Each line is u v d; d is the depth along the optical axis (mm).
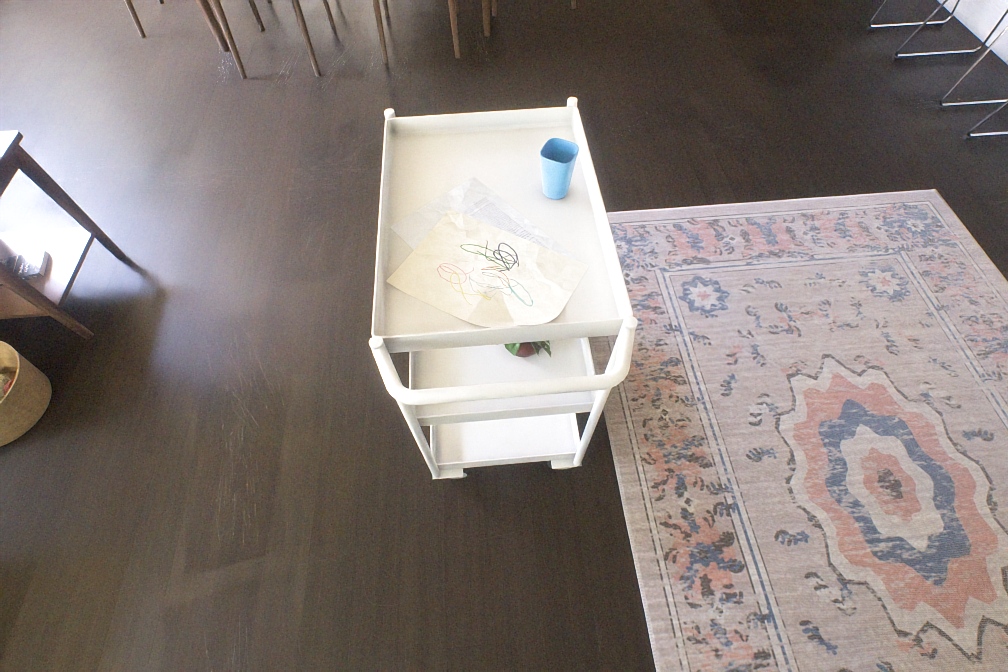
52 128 2399
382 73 2607
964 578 1327
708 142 2283
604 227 905
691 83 2525
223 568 1368
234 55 2506
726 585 1326
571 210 959
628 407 1597
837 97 2448
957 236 1959
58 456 1541
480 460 1341
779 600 1306
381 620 1297
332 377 1673
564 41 2747
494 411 1054
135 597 1333
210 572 1363
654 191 2120
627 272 1885
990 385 1621
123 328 1787
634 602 1312
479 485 1477
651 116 2389
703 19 2850
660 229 1998
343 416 1598
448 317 833
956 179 2134
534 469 1500
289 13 2945
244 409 1615
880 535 1386
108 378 1681
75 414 1614
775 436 1540
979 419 1560
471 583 1340
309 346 1737
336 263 1933
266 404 1624
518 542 1393
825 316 1770
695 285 1849
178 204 2115
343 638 1277
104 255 1970
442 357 1170
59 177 2214
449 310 839
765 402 1600
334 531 1415
